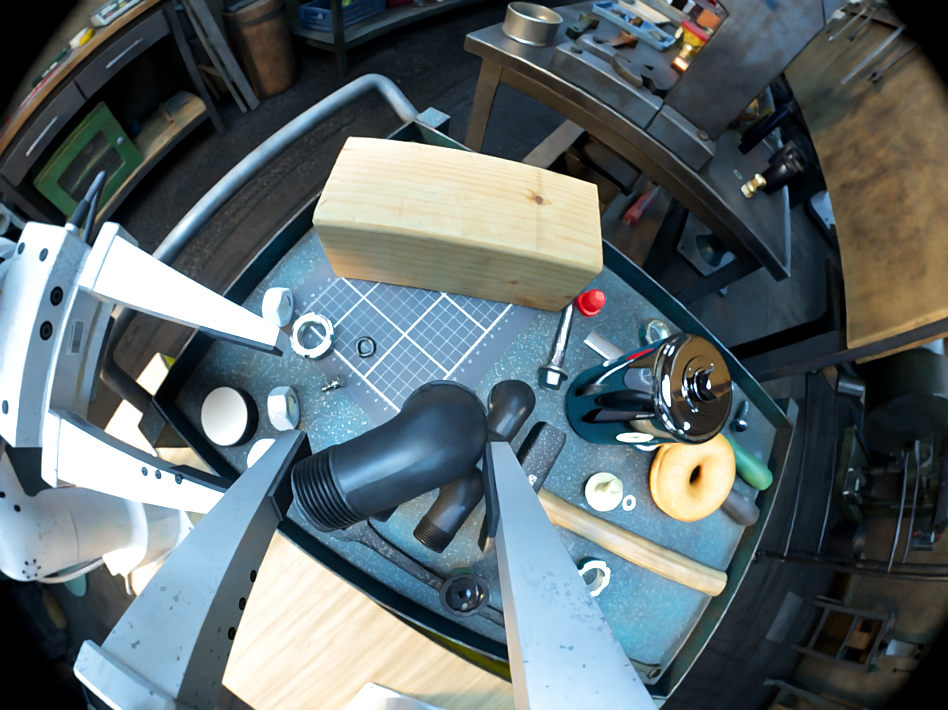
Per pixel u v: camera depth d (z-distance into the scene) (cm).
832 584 126.7
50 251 5.2
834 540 126.0
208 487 8.4
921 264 14.0
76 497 14.5
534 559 7.2
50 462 5.2
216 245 103.9
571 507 25.4
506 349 29.4
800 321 162.4
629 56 34.4
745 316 147.7
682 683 95.6
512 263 23.0
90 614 48.2
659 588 26.8
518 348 29.6
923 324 13.5
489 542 22.9
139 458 7.6
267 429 23.9
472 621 23.3
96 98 44.2
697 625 26.0
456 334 28.5
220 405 21.8
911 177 14.7
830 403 155.6
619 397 20.5
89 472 6.3
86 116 42.1
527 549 7.5
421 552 24.1
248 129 118.0
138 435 29.8
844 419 158.1
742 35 19.2
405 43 151.3
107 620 52.0
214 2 68.6
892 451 29.8
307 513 8.5
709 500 25.2
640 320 33.0
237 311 9.7
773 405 31.7
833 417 154.0
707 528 29.2
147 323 91.2
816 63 42.7
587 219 23.3
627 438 21.6
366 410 25.7
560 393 29.4
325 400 25.5
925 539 51.2
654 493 27.4
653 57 48.1
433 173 21.8
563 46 33.4
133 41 36.6
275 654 27.2
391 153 21.6
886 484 114.7
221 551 5.8
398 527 24.3
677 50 54.4
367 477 8.8
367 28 122.4
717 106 29.7
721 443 25.6
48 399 5.7
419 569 23.1
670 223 149.7
